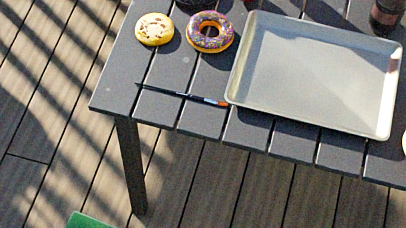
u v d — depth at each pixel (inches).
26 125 84.35
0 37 91.04
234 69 54.16
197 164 82.67
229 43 55.70
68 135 83.77
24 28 91.84
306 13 58.36
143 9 58.22
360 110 53.53
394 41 55.88
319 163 51.16
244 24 57.62
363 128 52.71
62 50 90.16
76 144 83.17
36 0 94.31
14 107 85.60
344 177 81.63
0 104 85.77
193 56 55.86
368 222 78.80
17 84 87.32
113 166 81.77
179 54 55.93
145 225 78.09
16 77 87.86
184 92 54.10
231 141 51.95
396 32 57.53
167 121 52.72
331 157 51.43
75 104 86.29
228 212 79.07
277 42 56.70
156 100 53.66
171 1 58.74
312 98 54.00
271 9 58.50
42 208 78.88
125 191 80.16
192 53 56.01
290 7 58.65
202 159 82.46
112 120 84.96
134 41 56.50
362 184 81.22
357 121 53.02
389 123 51.95
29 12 93.25
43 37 91.15
